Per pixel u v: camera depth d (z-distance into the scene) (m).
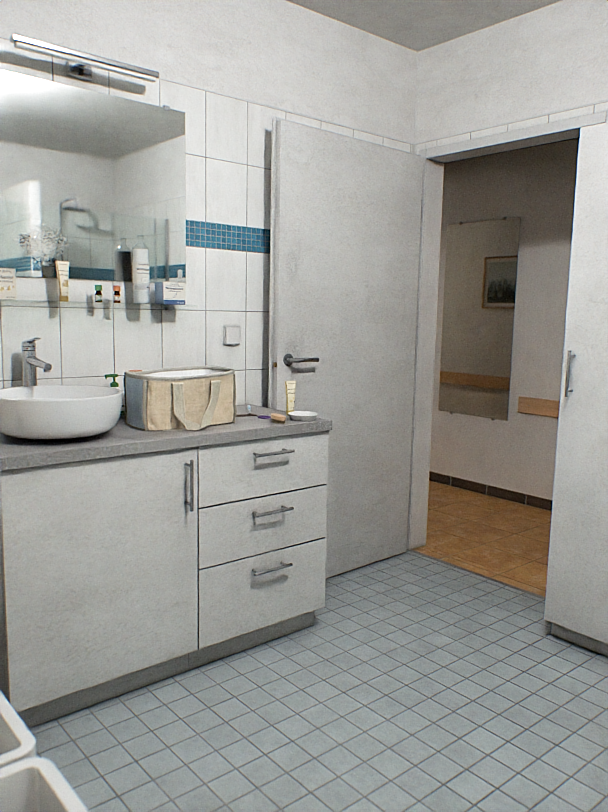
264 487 2.457
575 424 2.537
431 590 3.170
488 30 3.107
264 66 2.857
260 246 2.953
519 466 4.671
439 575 3.355
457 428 5.045
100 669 2.127
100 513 2.064
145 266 2.507
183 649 2.317
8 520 1.891
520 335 4.590
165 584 2.240
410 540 3.702
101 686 2.208
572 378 2.532
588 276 2.457
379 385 3.357
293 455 2.526
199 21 2.644
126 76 2.485
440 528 4.099
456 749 2.010
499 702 2.259
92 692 2.190
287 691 2.298
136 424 2.328
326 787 1.838
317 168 2.928
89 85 2.404
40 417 1.964
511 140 3.047
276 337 2.897
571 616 2.608
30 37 2.264
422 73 3.406
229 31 2.732
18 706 1.973
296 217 2.882
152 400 2.275
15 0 2.222
